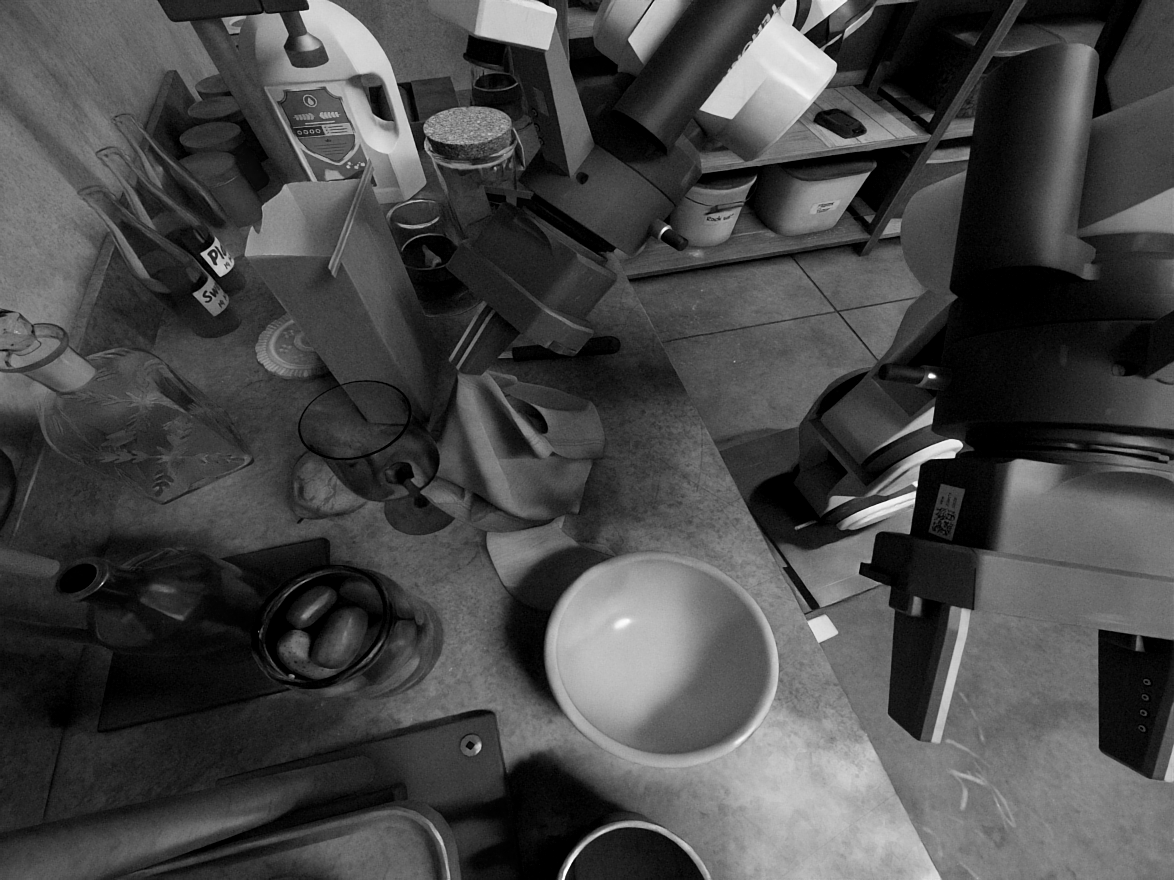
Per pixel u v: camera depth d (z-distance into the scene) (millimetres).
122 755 400
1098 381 178
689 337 1769
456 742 391
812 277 1923
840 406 807
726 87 275
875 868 354
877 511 1046
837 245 1903
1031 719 1114
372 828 267
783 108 279
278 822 279
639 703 398
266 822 259
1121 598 181
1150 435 182
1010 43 1467
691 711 387
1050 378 186
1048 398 185
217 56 516
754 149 302
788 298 1862
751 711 350
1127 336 176
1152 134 183
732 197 1693
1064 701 1131
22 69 573
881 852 359
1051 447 195
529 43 212
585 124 267
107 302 583
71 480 476
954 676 194
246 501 521
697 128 292
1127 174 186
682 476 528
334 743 402
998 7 1301
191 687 415
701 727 369
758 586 464
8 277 488
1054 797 1037
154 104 831
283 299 402
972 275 192
